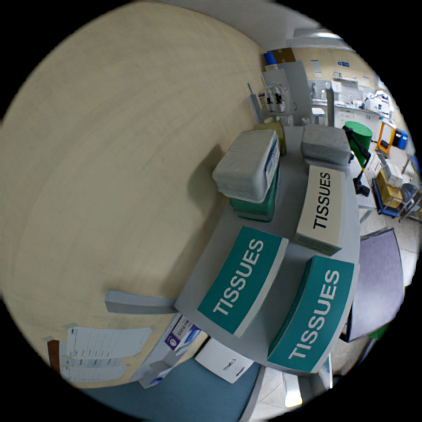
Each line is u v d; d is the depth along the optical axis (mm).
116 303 184
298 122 1330
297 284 207
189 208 363
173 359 349
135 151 218
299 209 299
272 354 104
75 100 93
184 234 365
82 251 163
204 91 309
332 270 137
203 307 223
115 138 180
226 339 201
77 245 155
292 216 302
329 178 223
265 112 621
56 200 119
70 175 133
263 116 608
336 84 914
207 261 359
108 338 178
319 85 1322
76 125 115
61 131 97
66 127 102
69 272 137
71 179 136
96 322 165
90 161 156
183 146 305
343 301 92
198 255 434
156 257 301
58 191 120
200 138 344
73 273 144
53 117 74
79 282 152
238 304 197
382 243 251
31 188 76
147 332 290
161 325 341
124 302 201
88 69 75
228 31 282
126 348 218
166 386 249
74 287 141
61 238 129
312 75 1215
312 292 140
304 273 201
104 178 183
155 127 235
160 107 227
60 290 114
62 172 120
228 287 227
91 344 130
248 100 556
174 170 301
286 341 110
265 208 278
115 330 201
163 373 264
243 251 258
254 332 187
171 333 365
